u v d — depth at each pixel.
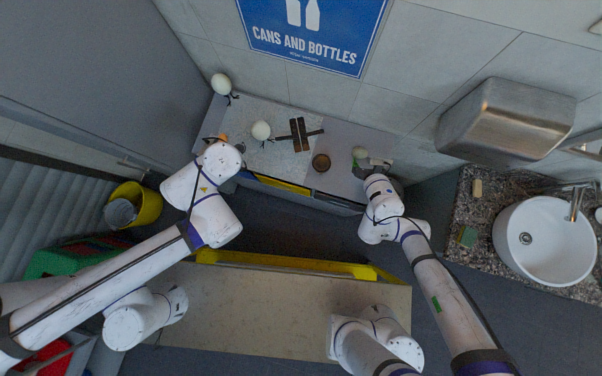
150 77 0.793
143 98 0.790
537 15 0.453
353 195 1.037
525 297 1.817
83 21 0.559
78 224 1.533
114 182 1.703
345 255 1.867
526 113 0.598
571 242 1.038
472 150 0.701
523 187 1.145
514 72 0.588
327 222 1.909
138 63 0.733
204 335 1.077
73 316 0.422
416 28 0.552
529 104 0.601
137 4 0.675
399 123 0.980
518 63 0.562
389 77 0.735
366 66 0.719
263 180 1.165
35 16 0.475
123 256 0.482
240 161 0.606
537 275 1.026
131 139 0.791
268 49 0.765
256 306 1.098
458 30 0.527
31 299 0.564
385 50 0.640
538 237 1.084
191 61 0.969
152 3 0.720
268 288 1.111
